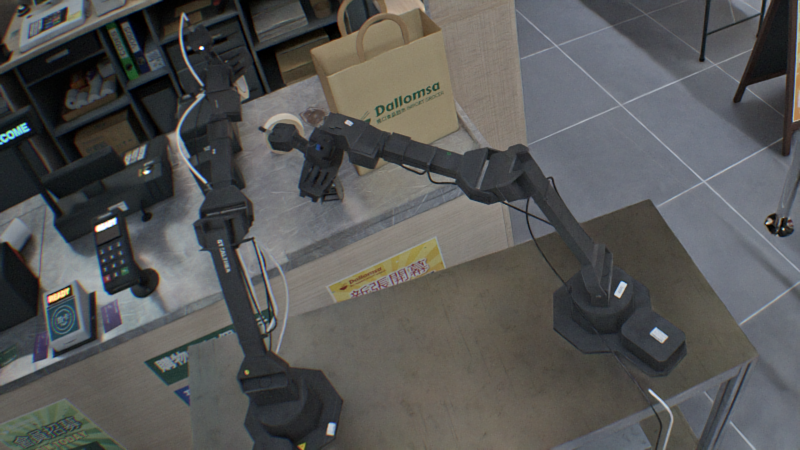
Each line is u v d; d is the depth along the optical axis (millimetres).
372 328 1232
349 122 1022
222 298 1209
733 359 1176
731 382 1246
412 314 1262
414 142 1044
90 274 1197
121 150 2611
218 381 1106
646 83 3160
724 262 2312
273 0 2964
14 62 1984
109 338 1072
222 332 1261
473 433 1063
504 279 1335
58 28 2091
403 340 1213
